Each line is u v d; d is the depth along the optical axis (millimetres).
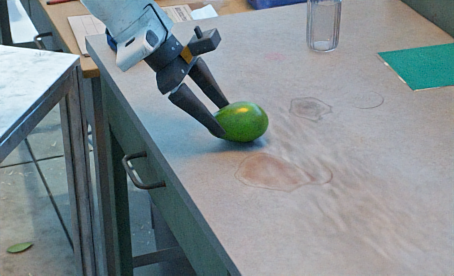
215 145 1665
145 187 1734
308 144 1669
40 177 3174
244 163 1616
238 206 1509
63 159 3267
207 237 1488
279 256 1401
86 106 2279
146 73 1895
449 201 1524
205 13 2357
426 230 1458
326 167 1607
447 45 2004
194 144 1667
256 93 1827
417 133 1703
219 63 1934
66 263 2787
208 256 1579
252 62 1939
